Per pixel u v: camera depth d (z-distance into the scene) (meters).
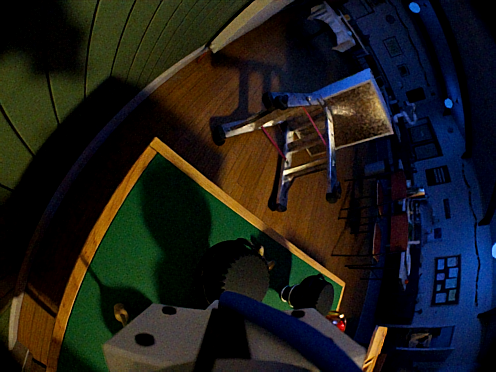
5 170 0.160
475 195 2.752
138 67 0.533
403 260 1.708
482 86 1.347
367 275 2.783
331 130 1.368
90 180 0.720
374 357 0.822
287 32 2.307
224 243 0.249
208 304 0.215
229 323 0.061
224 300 0.078
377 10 3.686
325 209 1.989
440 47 2.489
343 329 0.419
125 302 0.215
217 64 1.326
